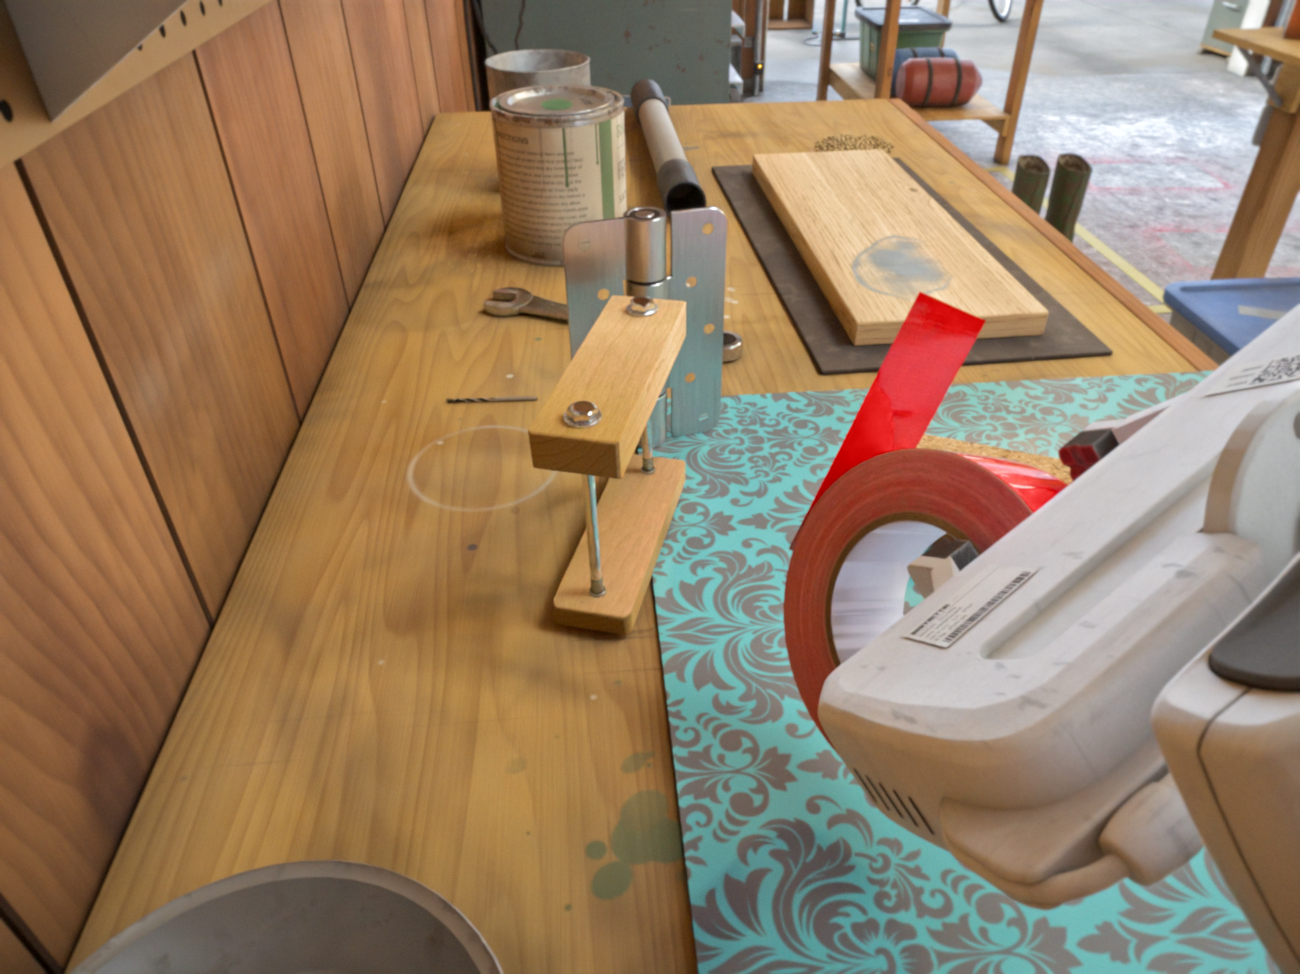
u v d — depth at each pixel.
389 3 0.950
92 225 0.355
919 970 0.301
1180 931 0.310
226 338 0.479
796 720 0.384
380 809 0.354
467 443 0.562
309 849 0.341
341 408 0.597
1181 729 0.115
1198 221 3.329
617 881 0.329
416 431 0.573
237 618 0.440
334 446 0.561
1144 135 4.217
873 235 0.770
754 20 4.756
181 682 0.407
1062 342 0.651
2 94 0.262
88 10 0.268
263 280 0.537
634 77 1.749
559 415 0.373
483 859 0.337
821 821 0.345
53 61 0.275
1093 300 0.716
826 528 0.326
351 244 0.742
